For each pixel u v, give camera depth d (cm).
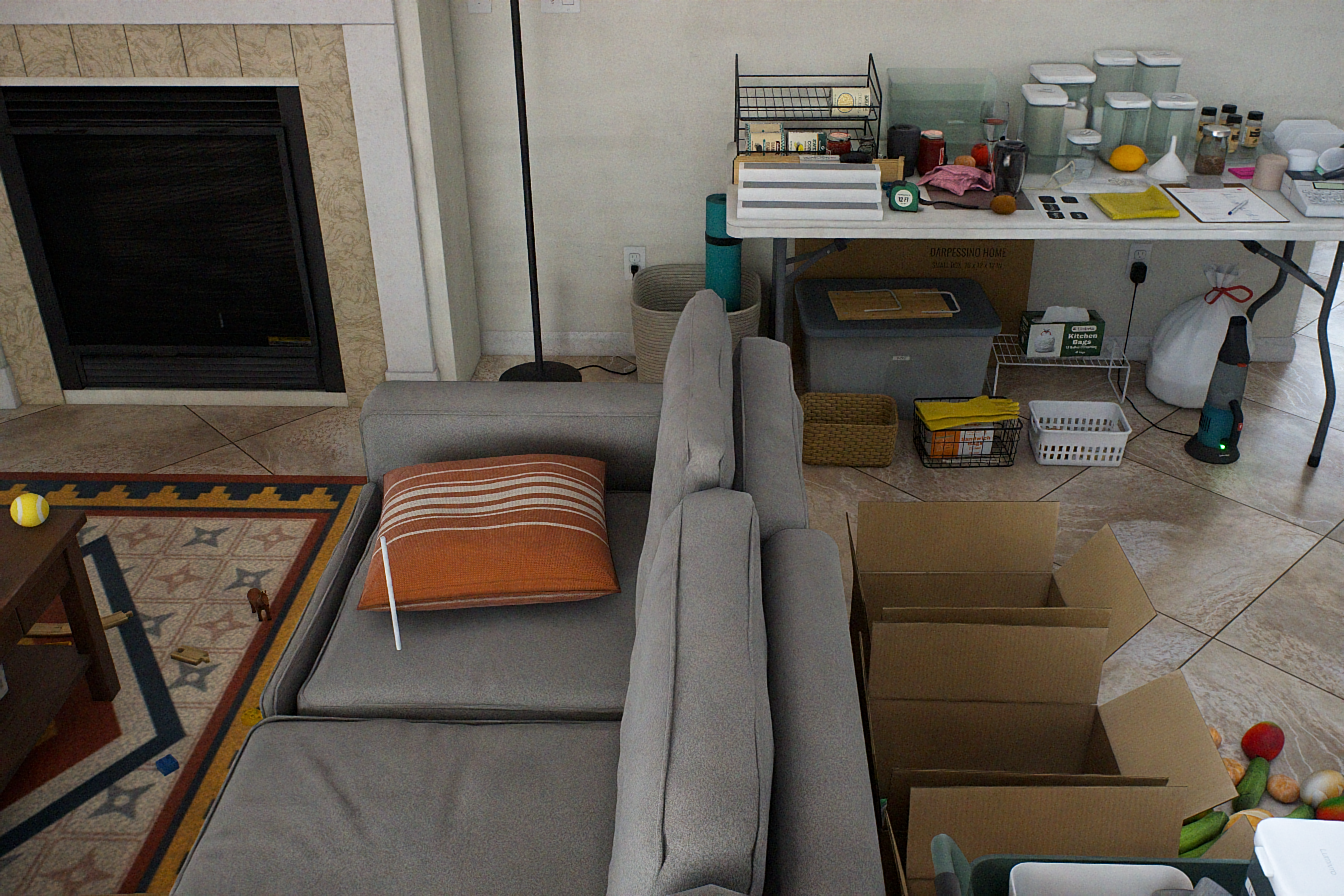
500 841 174.5
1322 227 311.2
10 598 225.4
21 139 350.3
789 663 154.6
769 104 378.1
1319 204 314.3
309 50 334.9
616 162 388.6
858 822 131.5
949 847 120.9
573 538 220.3
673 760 130.9
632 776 137.6
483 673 206.6
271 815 179.8
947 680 218.6
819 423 347.6
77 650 261.3
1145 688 214.9
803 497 192.5
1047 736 223.2
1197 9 360.3
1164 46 365.7
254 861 172.5
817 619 161.6
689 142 384.7
